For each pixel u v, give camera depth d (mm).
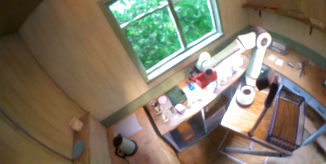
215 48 1507
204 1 2270
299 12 541
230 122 799
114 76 1162
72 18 734
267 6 981
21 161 232
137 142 1120
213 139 1586
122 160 1018
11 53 403
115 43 1008
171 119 1203
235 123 773
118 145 919
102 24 876
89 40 895
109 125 1449
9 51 381
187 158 1545
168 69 1359
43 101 653
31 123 446
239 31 1544
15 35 454
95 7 777
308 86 582
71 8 687
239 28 1522
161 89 1491
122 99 1334
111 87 1206
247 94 728
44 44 704
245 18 1471
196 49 1389
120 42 1021
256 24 1421
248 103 772
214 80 1312
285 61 950
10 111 305
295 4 560
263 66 1187
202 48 1402
